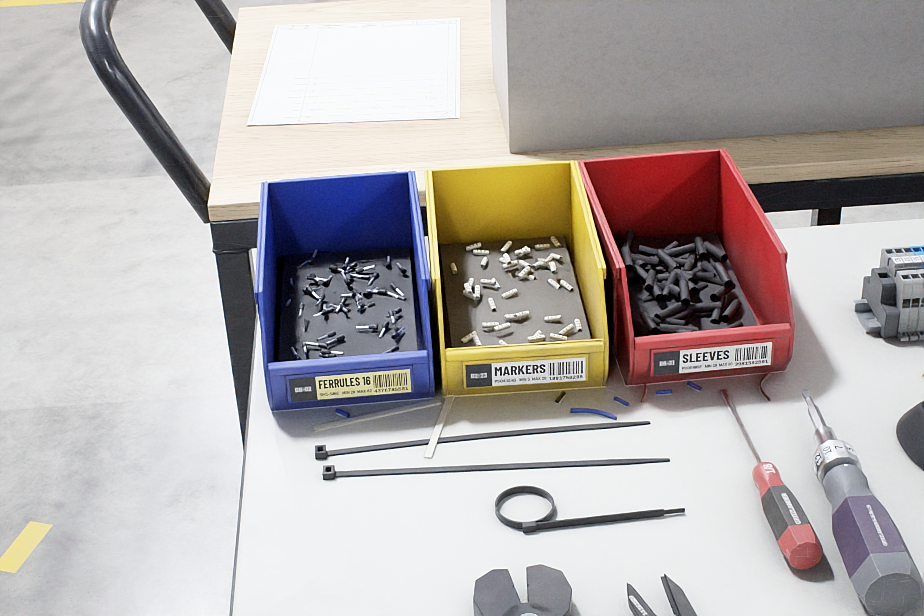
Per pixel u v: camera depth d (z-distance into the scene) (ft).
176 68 12.418
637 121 4.739
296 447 3.044
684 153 3.551
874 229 3.711
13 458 7.914
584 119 4.723
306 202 3.543
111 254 9.760
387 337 3.271
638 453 2.980
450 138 4.878
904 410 3.066
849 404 3.091
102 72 4.434
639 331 3.269
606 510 2.834
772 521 2.728
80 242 9.917
